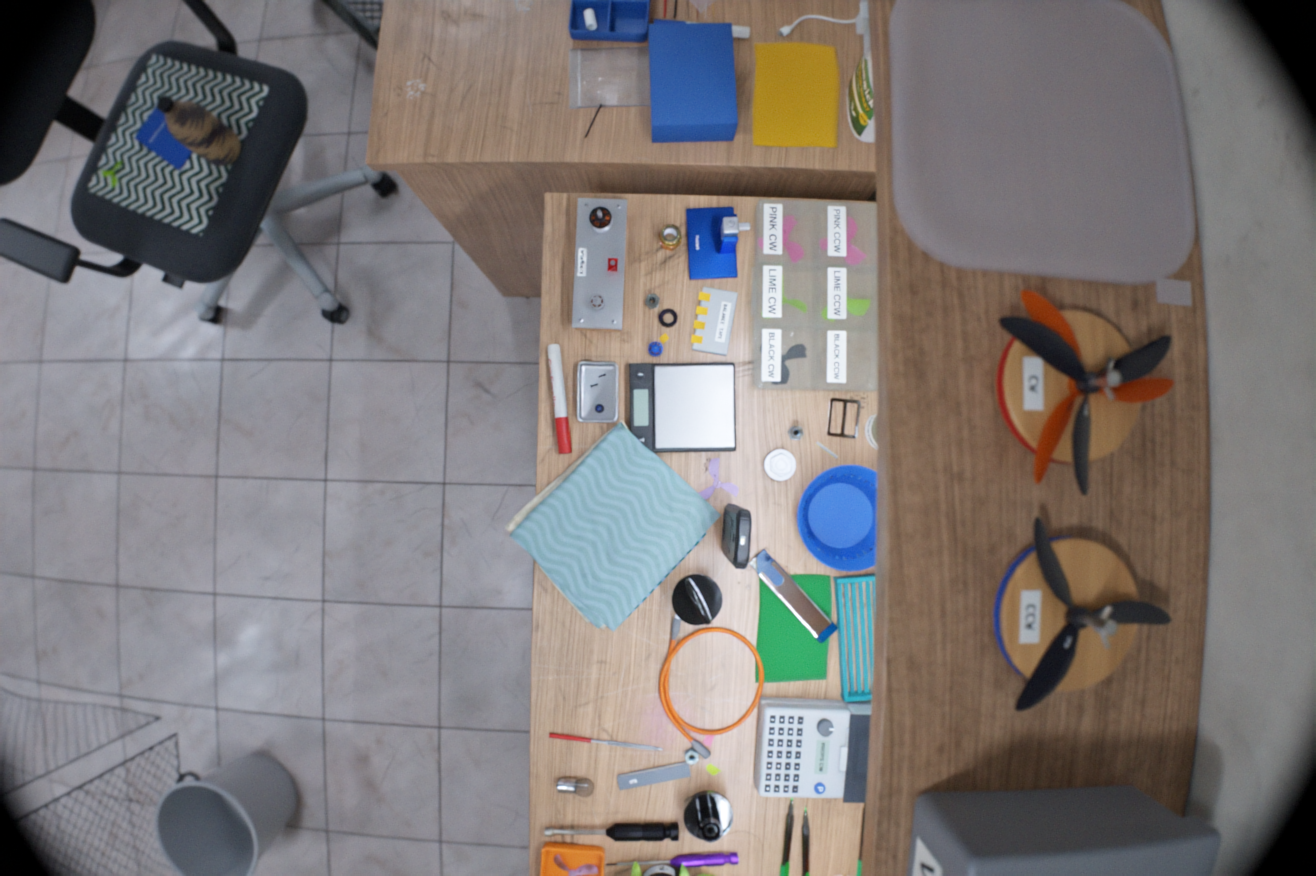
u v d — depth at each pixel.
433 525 1.582
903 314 0.371
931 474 0.368
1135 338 0.371
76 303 1.606
